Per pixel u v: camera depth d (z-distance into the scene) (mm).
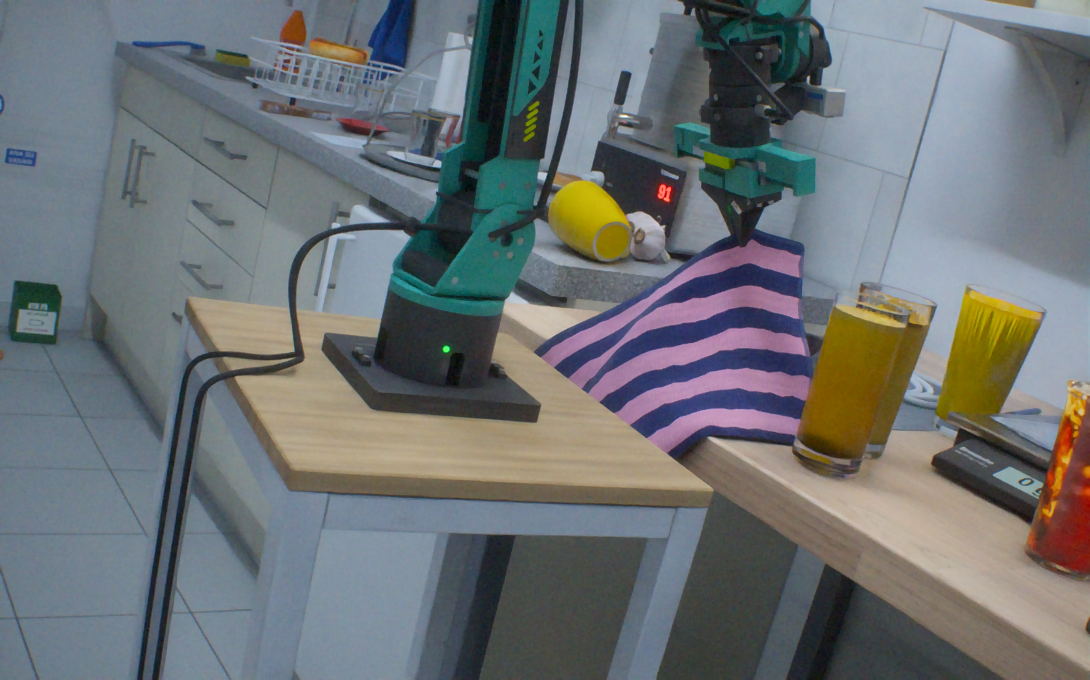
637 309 1177
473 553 1402
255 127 2387
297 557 769
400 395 900
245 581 2408
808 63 1109
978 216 1695
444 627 1272
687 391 1078
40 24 3317
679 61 1786
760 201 1099
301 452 777
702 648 1889
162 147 3044
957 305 1716
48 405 3025
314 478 757
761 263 1151
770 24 1056
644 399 1084
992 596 814
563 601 1690
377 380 916
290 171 2322
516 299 1563
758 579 1907
